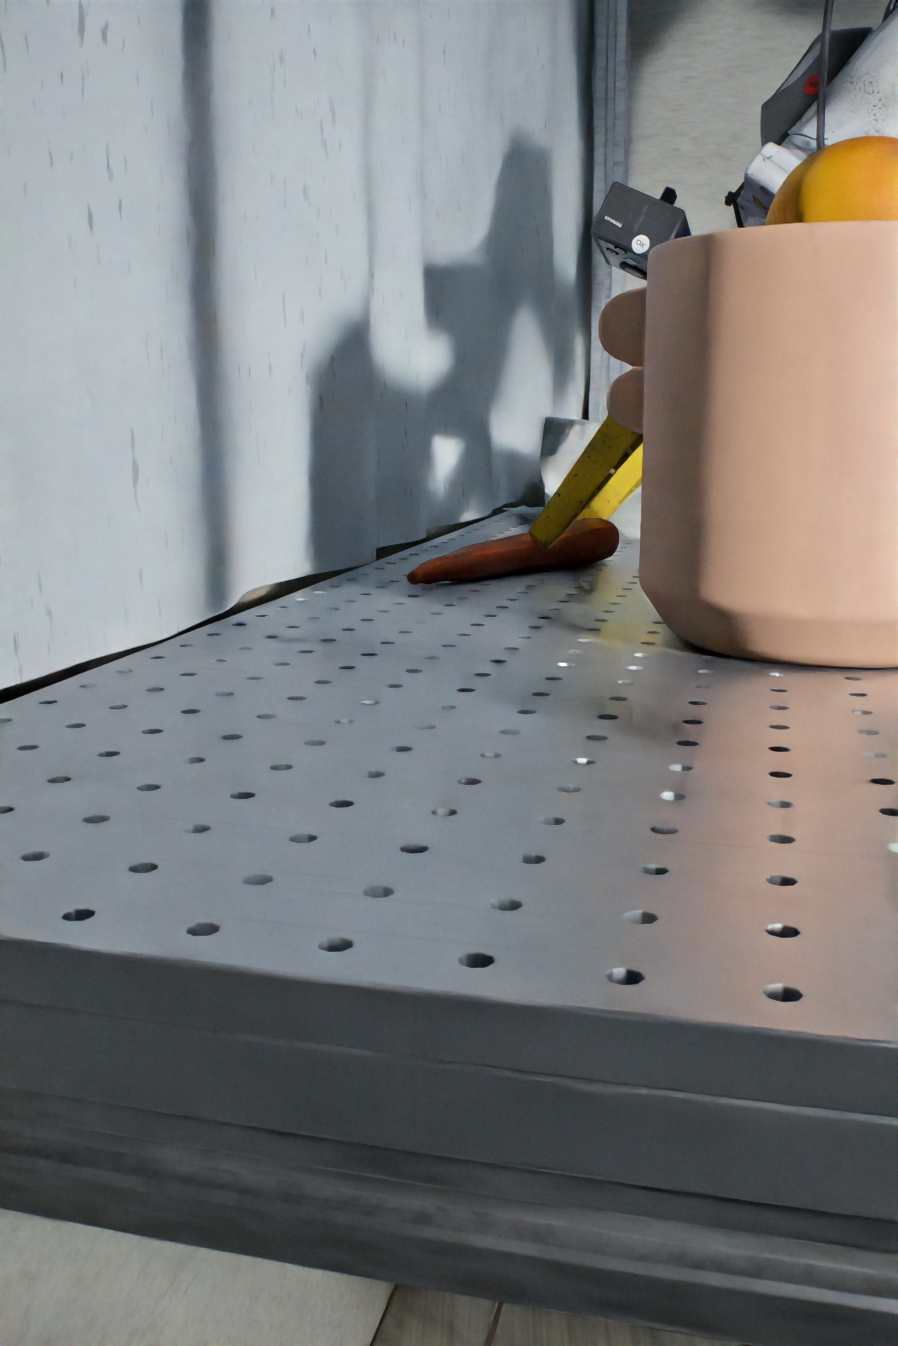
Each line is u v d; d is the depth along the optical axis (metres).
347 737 0.352
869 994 0.196
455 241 0.971
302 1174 0.234
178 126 0.503
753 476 0.425
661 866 0.253
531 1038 0.195
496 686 0.417
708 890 0.239
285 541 0.676
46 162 0.418
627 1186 0.208
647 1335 1.063
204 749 0.340
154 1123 0.230
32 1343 0.523
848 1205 0.188
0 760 0.329
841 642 0.430
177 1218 0.233
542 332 1.300
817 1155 0.187
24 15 0.400
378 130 0.784
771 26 1.603
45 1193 0.240
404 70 0.808
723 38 1.620
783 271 0.407
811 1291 0.204
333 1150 0.221
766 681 0.424
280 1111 0.211
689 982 0.201
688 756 0.332
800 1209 0.201
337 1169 0.222
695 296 0.433
